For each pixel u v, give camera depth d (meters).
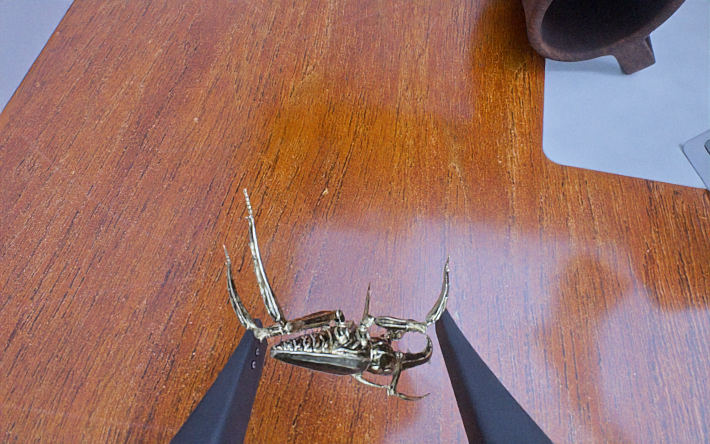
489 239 0.275
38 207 0.297
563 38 0.314
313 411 0.235
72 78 0.347
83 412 0.240
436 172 0.297
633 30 0.285
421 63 0.340
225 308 0.262
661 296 0.255
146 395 0.242
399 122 0.317
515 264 0.267
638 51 0.295
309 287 0.265
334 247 0.276
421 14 0.364
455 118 0.316
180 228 0.286
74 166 0.310
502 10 0.362
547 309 0.254
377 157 0.304
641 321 0.249
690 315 0.250
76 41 0.365
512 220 0.280
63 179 0.306
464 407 0.114
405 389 0.238
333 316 0.131
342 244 0.277
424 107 0.322
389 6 0.369
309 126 0.318
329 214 0.286
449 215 0.283
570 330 0.249
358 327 0.139
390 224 0.282
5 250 0.284
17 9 0.333
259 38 0.359
